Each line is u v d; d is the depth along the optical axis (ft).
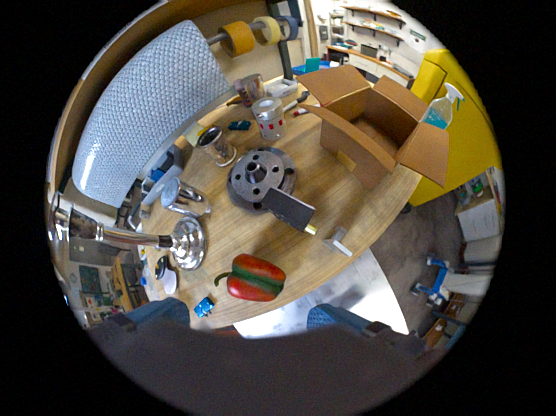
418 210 2.775
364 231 0.659
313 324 0.193
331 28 3.545
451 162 0.751
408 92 0.395
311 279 0.648
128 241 0.376
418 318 1.376
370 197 0.705
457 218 1.828
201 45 0.281
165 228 0.978
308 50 4.813
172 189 0.562
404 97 0.437
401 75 1.435
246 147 1.018
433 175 0.253
